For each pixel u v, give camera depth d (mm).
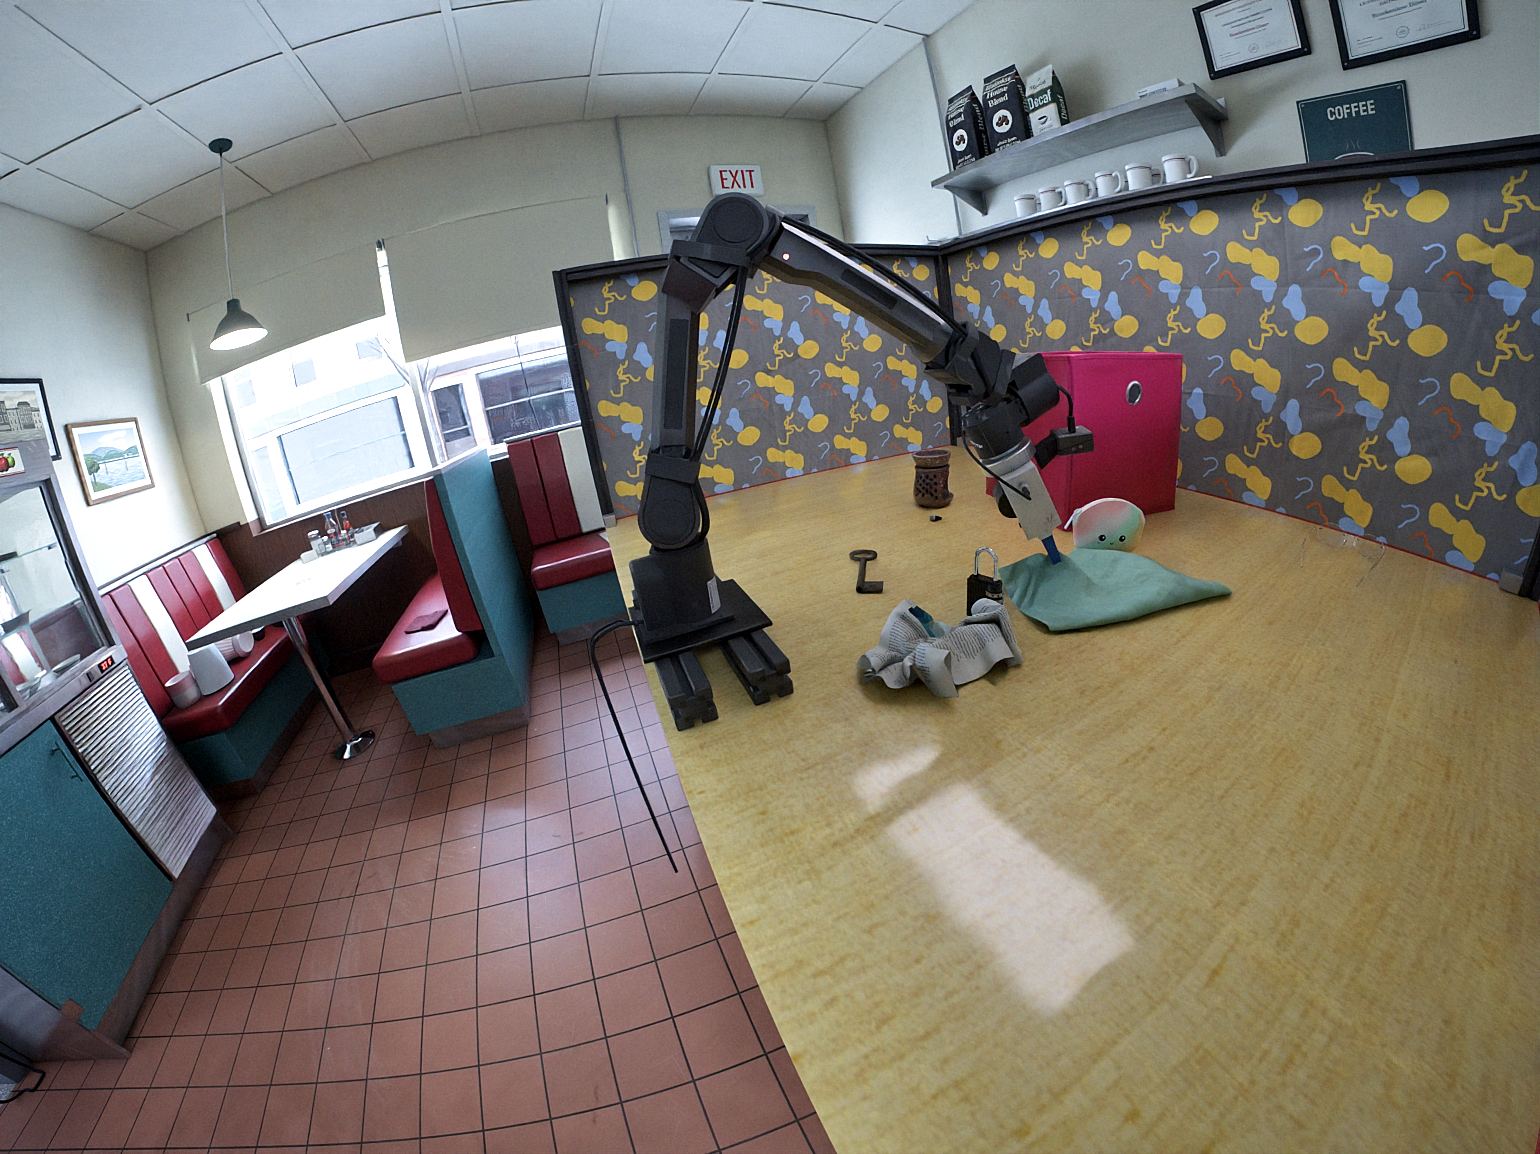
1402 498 433
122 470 1287
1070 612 514
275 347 1832
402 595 2528
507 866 1228
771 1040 758
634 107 2118
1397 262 338
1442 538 376
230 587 1943
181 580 1568
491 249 2156
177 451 1719
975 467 1209
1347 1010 102
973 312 1274
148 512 1466
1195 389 764
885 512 965
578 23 1316
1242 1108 93
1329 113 567
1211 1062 119
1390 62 371
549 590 2364
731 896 283
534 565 2329
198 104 780
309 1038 638
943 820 313
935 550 756
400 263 1991
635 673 2171
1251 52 648
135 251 1236
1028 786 322
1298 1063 96
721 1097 651
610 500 1178
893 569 715
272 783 1544
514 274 2244
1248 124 786
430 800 1491
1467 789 150
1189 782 279
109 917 544
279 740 1745
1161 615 479
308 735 1888
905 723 415
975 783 337
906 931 242
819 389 1310
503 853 1275
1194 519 704
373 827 1356
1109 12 936
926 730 401
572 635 2512
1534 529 239
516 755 1711
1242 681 350
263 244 1660
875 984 215
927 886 268
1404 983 93
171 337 1551
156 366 1523
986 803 318
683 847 1272
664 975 916
